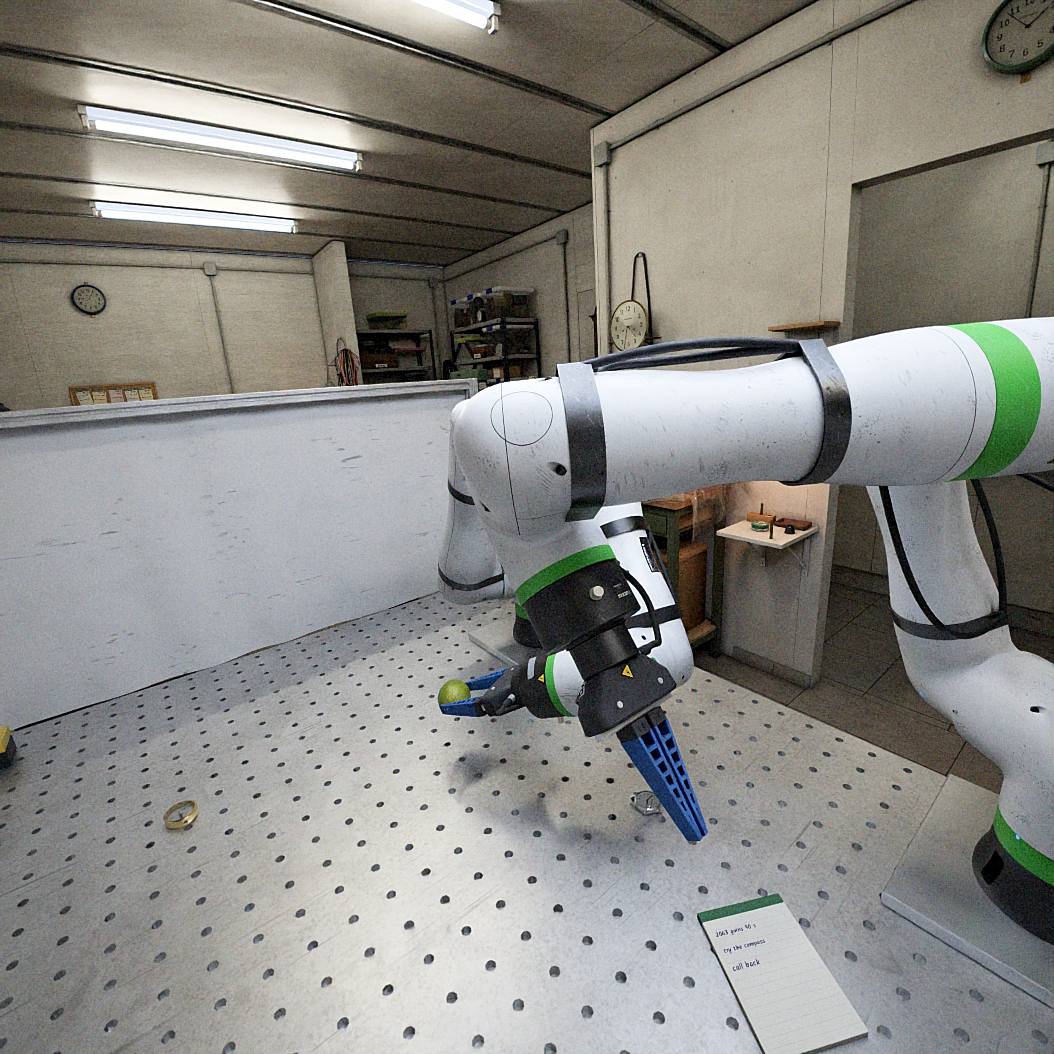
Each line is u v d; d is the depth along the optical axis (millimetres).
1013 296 2823
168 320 4223
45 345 3773
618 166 2574
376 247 4646
